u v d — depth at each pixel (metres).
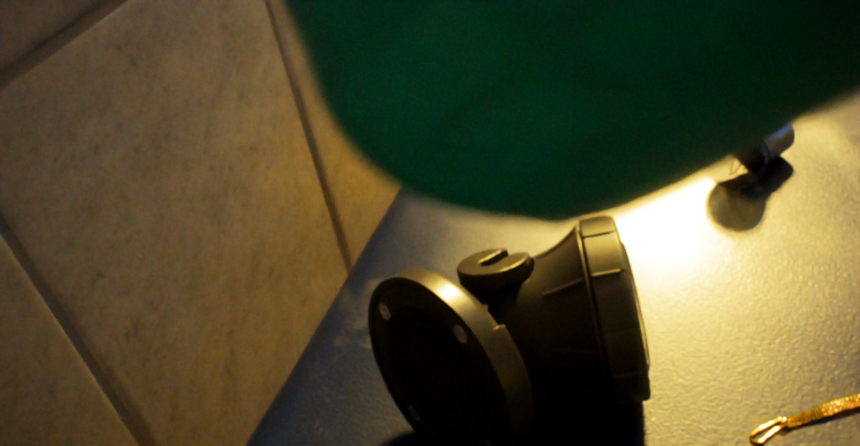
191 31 0.373
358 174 0.556
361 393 0.269
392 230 0.336
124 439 0.357
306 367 0.284
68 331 0.322
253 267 0.442
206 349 0.408
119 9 0.330
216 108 0.397
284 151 0.461
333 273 0.535
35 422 0.308
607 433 0.242
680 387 0.251
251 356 0.449
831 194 0.312
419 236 0.330
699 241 0.300
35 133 0.295
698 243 0.299
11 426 0.298
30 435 0.306
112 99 0.330
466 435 0.224
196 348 0.400
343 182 0.535
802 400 0.241
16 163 0.289
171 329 0.380
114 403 0.351
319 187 0.505
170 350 0.381
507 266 0.230
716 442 0.234
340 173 0.530
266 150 0.443
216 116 0.397
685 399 0.247
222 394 0.426
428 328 0.218
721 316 0.270
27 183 0.294
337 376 0.277
